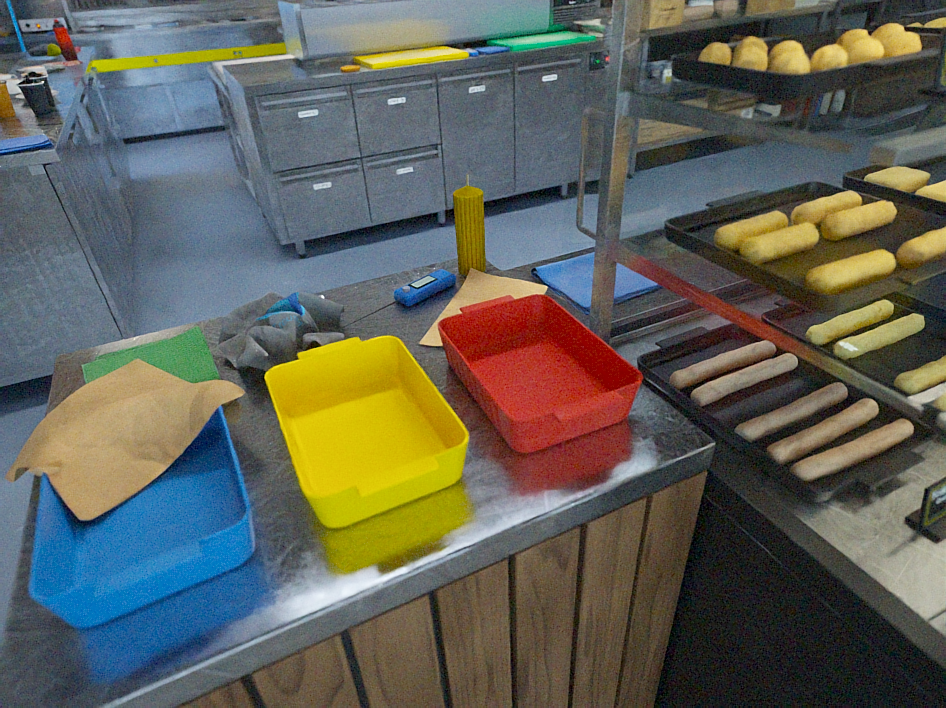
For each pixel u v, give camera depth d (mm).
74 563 566
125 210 3413
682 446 663
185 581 535
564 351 817
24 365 2201
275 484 647
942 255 647
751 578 690
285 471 663
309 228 3188
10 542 1770
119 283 2461
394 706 645
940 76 528
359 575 547
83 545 588
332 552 569
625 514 658
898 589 566
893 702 562
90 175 2617
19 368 2199
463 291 988
